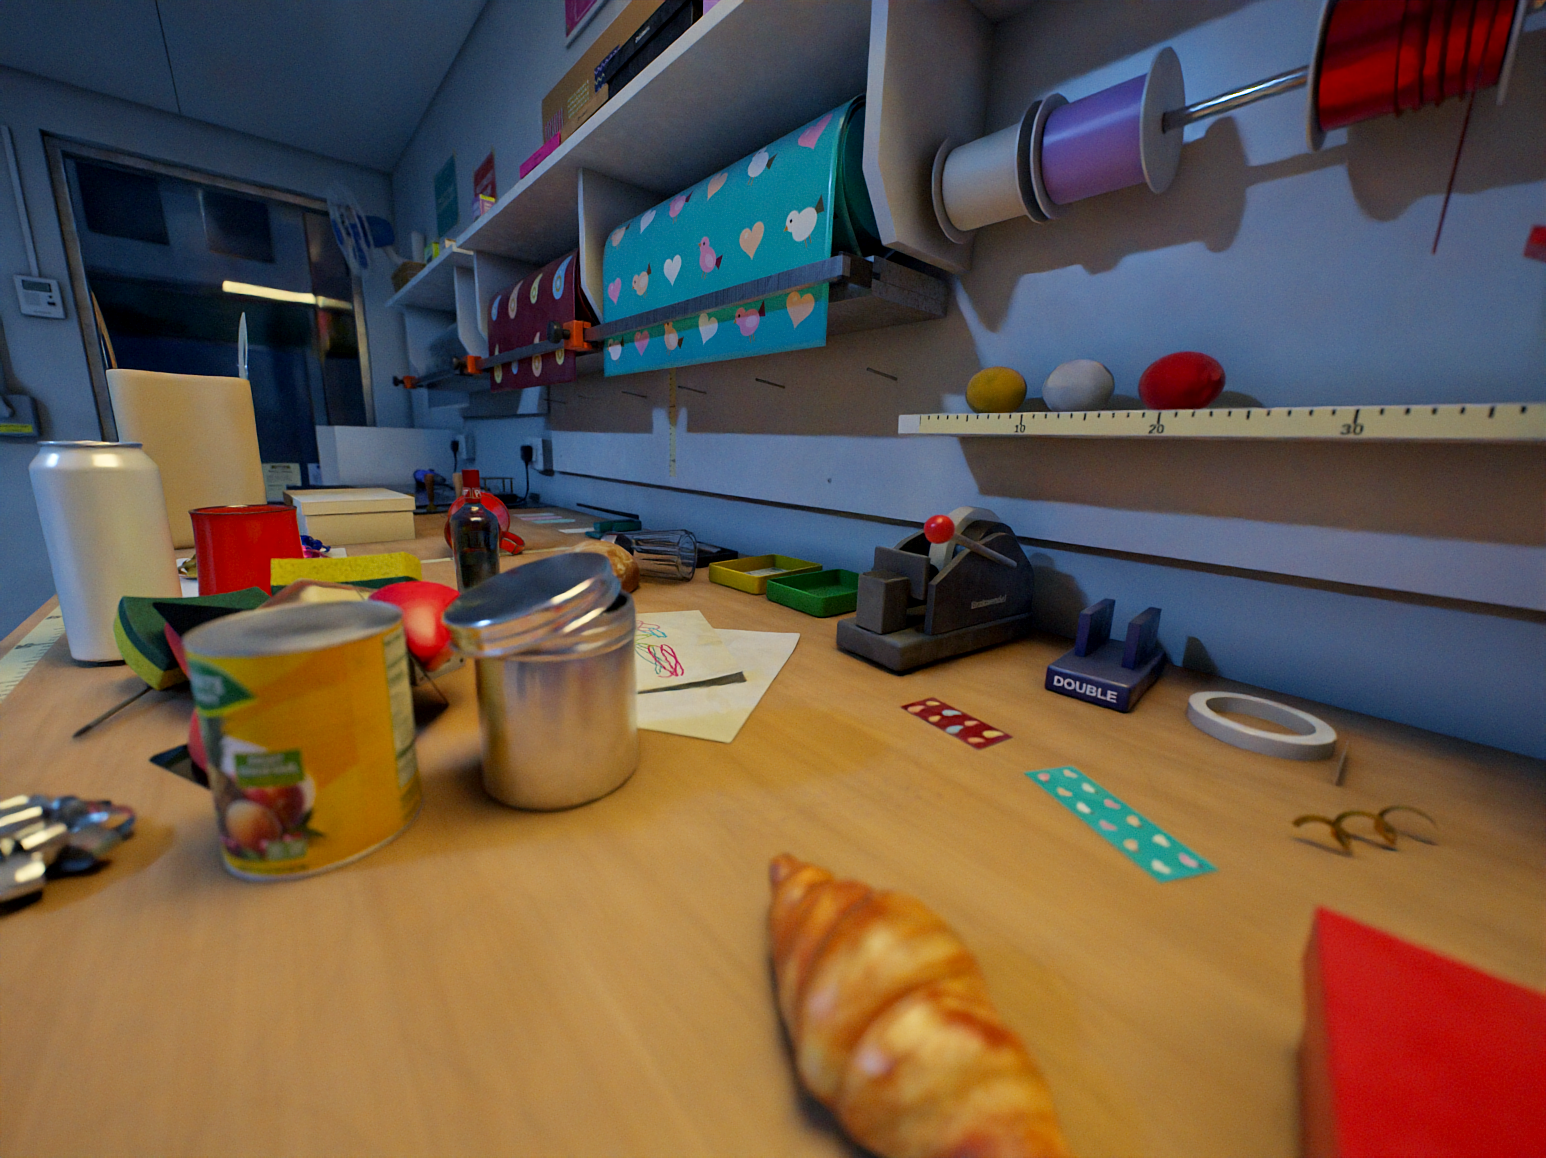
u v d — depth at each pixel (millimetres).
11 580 2132
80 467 419
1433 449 389
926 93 521
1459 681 404
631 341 863
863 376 738
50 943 210
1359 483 416
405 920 225
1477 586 381
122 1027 182
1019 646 566
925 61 513
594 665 287
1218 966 216
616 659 298
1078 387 475
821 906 196
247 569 534
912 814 300
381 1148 153
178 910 226
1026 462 594
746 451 929
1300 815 310
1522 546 365
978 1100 144
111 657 447
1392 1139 119
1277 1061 183
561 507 1558
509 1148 154
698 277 723
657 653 512
